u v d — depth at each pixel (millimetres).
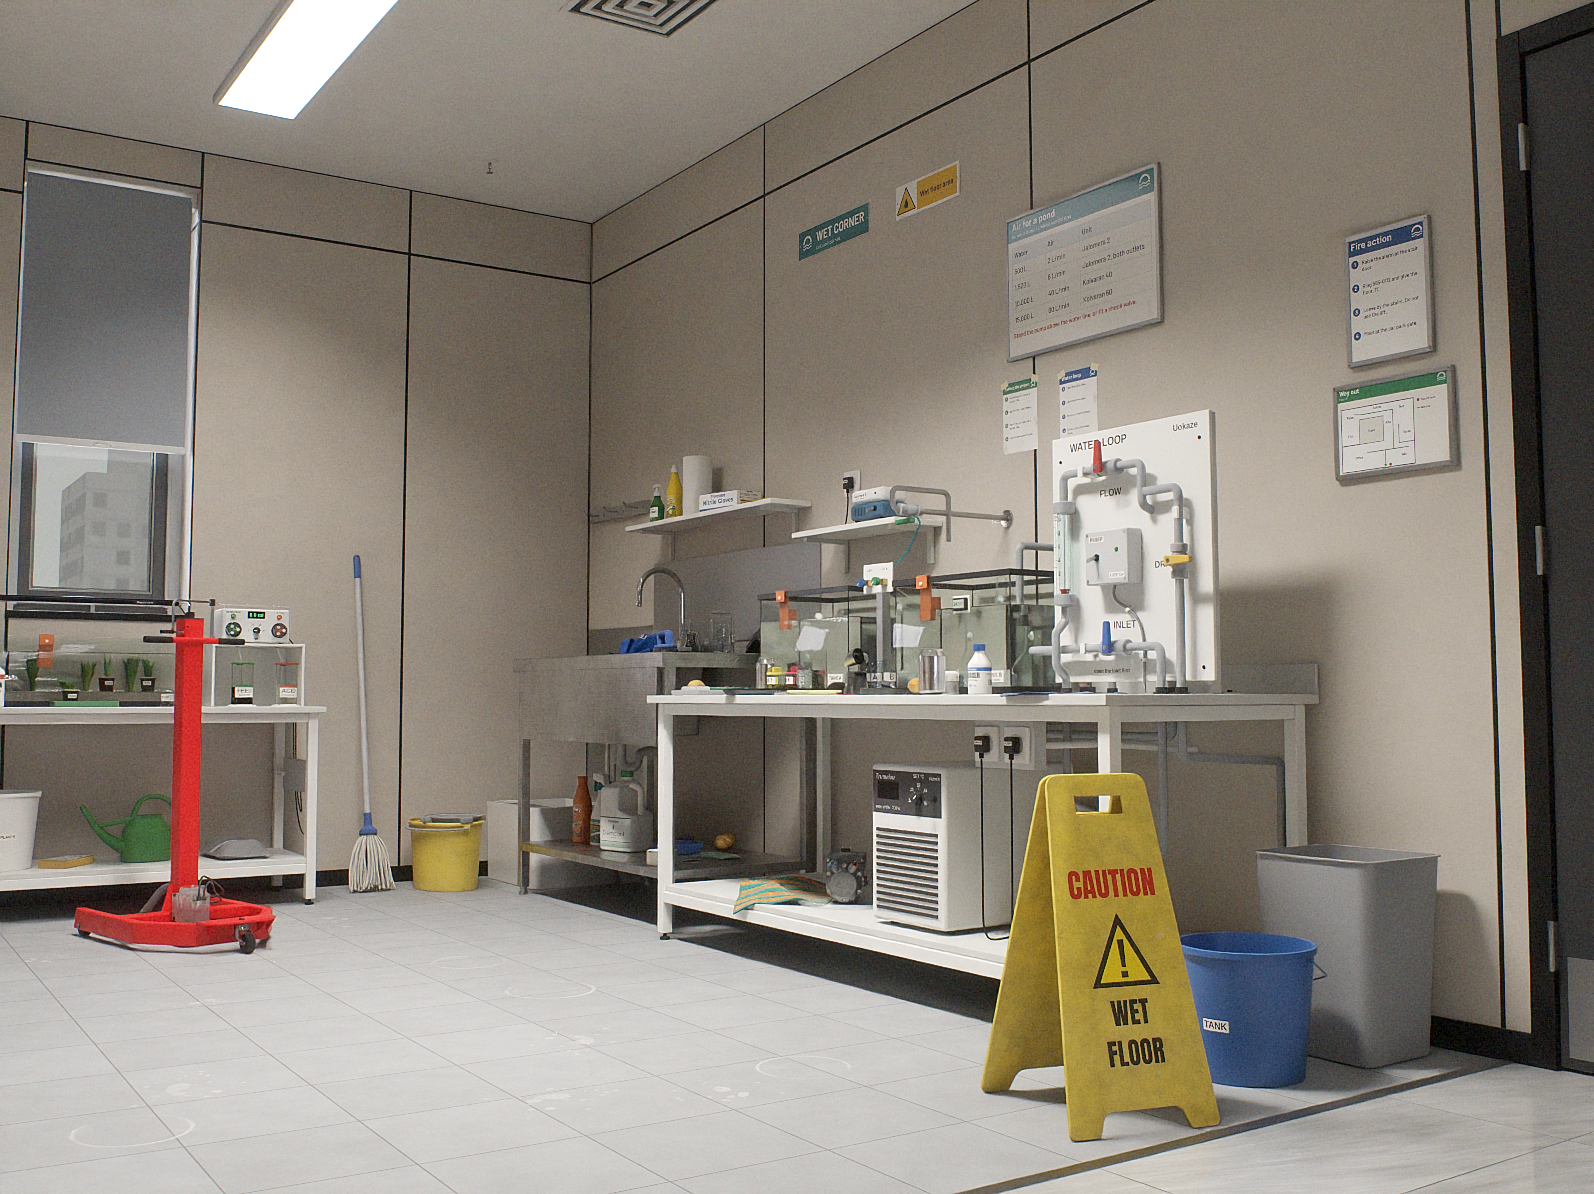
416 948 4545
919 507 4250
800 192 5442
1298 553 3587
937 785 3731
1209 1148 2513
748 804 5577
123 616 5658
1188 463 3451
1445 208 3291
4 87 5268
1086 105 4238
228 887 5807
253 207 6023
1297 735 3497
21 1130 2598
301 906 5446
